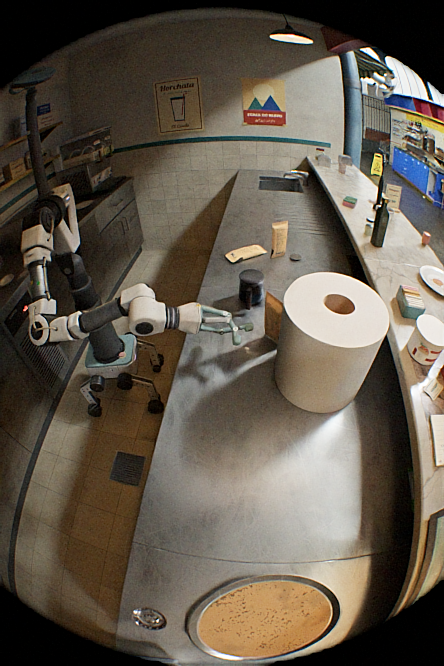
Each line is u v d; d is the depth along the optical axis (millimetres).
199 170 2409
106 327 1435
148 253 3112
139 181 2541
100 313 770
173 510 593
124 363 1552
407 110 4257
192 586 452
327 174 1693
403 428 676
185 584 456
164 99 1868
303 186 1981
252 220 1543
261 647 284
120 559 1132
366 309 627
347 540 496
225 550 519
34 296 798
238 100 1838
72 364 2020
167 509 594
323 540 509
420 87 4504
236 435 723
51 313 837
